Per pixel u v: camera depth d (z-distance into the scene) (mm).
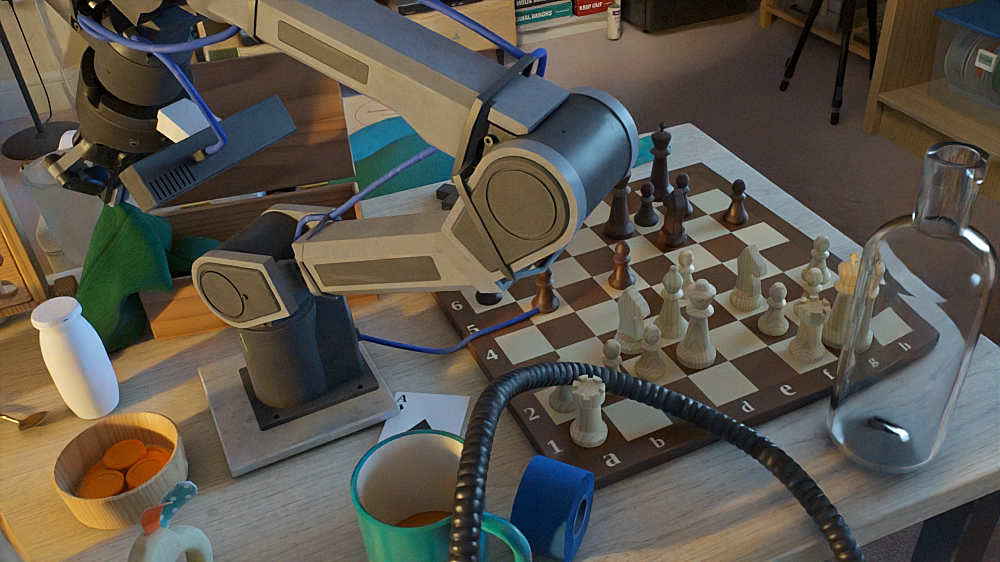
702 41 3386
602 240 876
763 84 3019
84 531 628
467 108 447
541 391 700
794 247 845
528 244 453
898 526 614
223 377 740
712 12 3451
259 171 888
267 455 662
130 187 567
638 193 948
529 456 661
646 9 3384
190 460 680
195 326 806
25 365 789
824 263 789
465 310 795
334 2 480
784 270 815
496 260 469
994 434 651
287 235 642
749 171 1000
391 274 549
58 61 3092
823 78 3030
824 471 632
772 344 730
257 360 670
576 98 471
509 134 442
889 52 2505
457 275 519
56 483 620
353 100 3011
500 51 3255
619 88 3064
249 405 709
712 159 1028
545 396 695
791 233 866
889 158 2539
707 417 639
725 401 678
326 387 712
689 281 784
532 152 422
